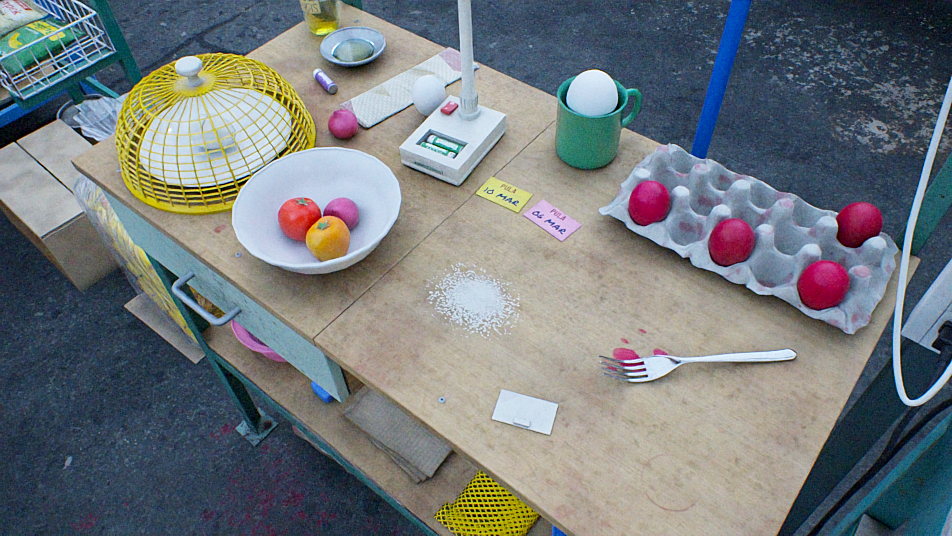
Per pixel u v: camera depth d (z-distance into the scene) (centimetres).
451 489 103.0
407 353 70.9
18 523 136.0
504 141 91.2
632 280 76.2
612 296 74.9
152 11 252.4
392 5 251.7
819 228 74.2
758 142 200.6
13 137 209.5
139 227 91.2
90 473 142.0
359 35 105.1
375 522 134.3
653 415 65.9
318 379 82.2
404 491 103.0
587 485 61.8
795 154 197.1
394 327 73.0
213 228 82.5
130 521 135.6
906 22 236.9
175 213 84.2
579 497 61.1
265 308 76.4
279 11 250.8
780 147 199.1
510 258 78.6
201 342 121.0
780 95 213.9
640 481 61.9
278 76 89.5
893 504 99.1
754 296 74.5
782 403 66.4
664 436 64.6
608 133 83.0
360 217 81.9
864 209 72.9
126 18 249.8
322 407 112.1
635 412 66.2
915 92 213.2
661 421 65.5
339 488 138.7
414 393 68.0
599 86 80.4
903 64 222.2
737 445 63.9
